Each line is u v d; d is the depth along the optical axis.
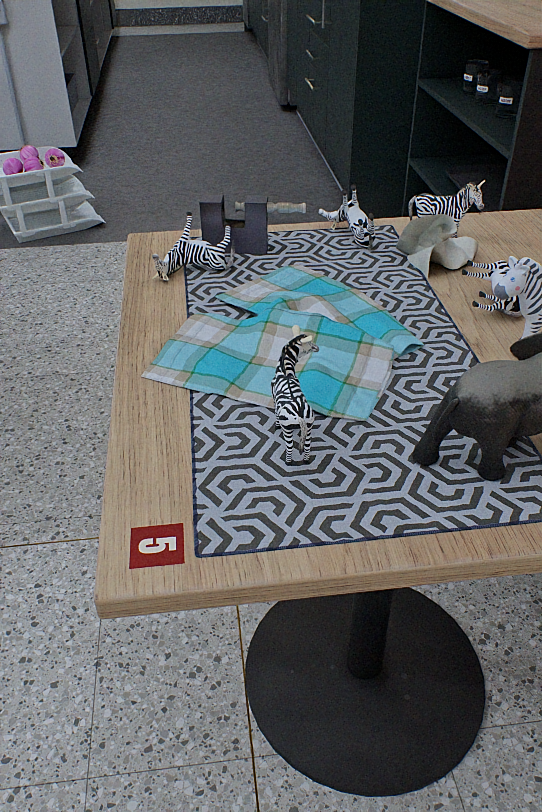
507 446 0.670
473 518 0.601
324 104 3.158
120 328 0.863
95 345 2.206
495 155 2.466
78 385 2.035
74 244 2.812
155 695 1.264
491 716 1.225
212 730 1.211
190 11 6.810
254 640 1.337
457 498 0.620
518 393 0.582
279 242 1.053
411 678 1.256
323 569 0.560
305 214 3.028
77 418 1.911
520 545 0.577
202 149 3.758
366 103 2.623
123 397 0.748
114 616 0.553
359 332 0.795
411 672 1.265
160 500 0.624
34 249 2.779
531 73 1.571
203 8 6.807
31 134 3.442
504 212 1.137
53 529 1.588
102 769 1.161
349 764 1.146
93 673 1.300
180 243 0.953
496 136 1.792
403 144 2.734
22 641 1.357
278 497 0.624
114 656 1.328
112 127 4.106
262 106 4.432
